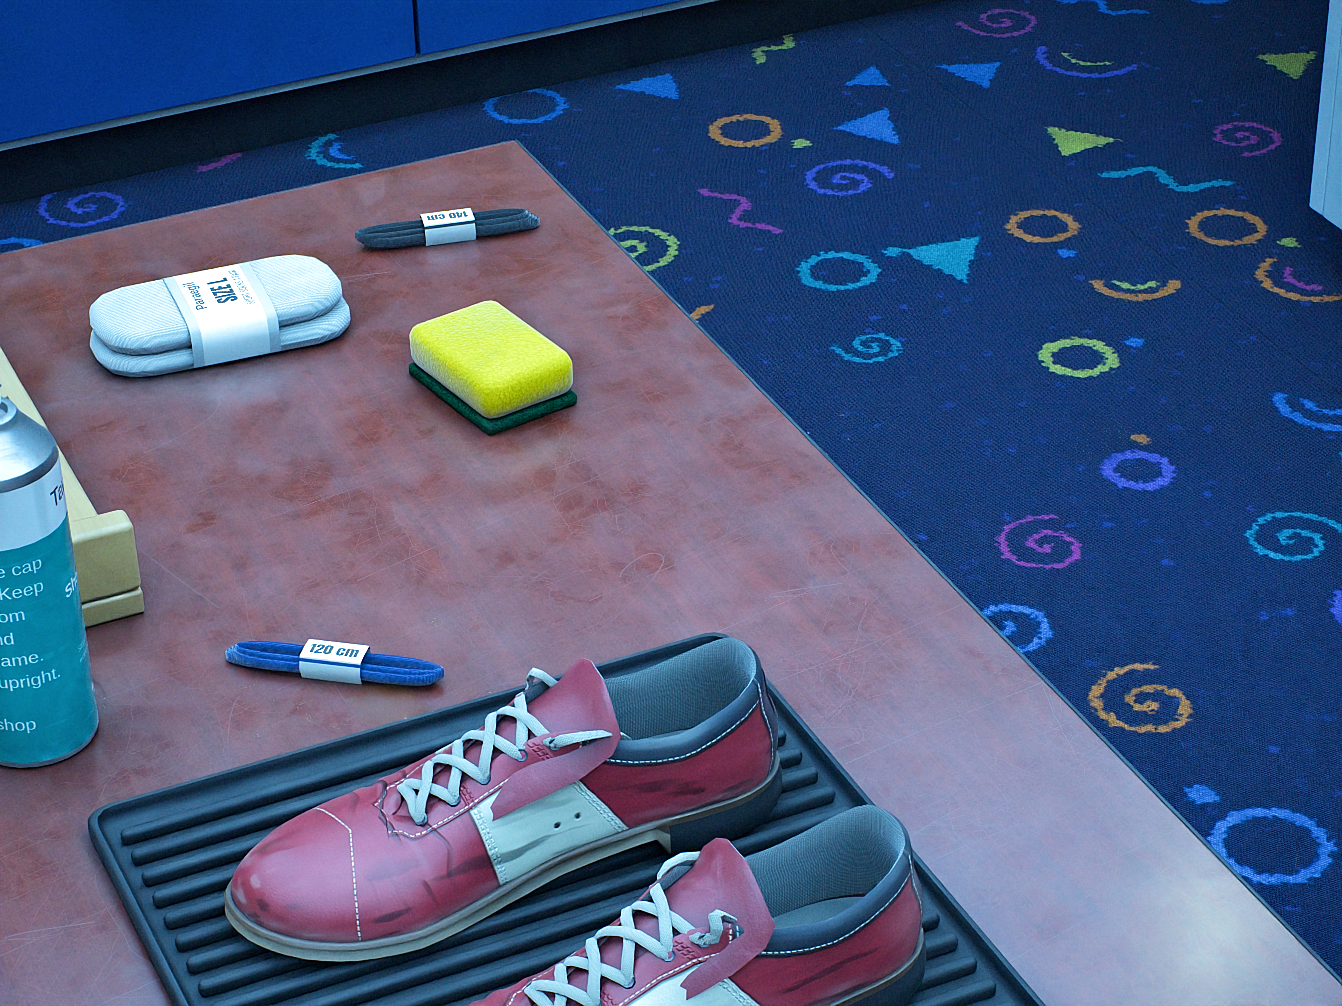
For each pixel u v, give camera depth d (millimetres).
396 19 4178
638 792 1502
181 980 1468
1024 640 3250
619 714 1548
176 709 1657
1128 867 1530
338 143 4272
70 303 2036
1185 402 3647
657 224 4052
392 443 1880
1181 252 3957
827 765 1590
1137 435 3587
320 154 4245
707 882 1372
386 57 4200
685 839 1522
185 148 4216
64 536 1567
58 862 1551
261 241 2103
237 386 1941
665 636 1704
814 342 3784
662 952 1354
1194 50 4469
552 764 1478
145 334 1937
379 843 1472
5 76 3978
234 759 1619
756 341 3789
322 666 1670
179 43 4060
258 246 2097
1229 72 4404
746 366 3739
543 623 1717
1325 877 2917
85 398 1933
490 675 1677
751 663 1517
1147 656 3221
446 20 4211
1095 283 3894
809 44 4513
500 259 2074
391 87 4305
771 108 4336
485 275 2056
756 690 1507
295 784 1582
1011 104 4331
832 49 4497
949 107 4327
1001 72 4420
